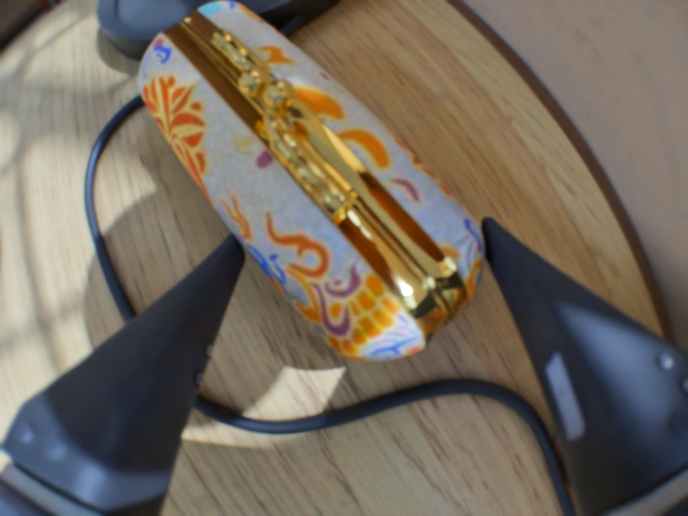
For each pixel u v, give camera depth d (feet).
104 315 0.409
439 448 0.378
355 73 0.485
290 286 0.287
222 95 0.288
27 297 0.411
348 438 0.382
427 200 0.272
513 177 0.452
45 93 0.498
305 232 0.269
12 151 0.471
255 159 0.278
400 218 0.264
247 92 0.248
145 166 0.454
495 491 0.361
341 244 0.262
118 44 0.458
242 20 0.315
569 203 0.446
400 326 0.255
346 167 0.273
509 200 0.445
